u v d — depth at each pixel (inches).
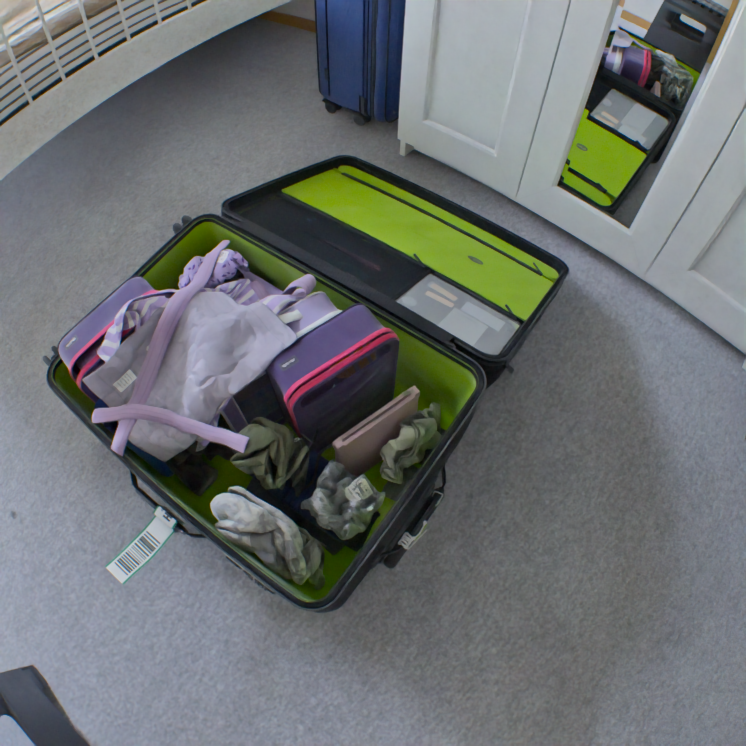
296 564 29.33
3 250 50.72
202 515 37.72
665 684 34.42
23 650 32.31
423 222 47.83
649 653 35.70
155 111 62.37
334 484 32.94
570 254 52.87
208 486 38.20
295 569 29.31
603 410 45.12
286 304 34.80
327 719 33.00
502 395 45.27
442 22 39.67
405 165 57.51
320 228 43.19
